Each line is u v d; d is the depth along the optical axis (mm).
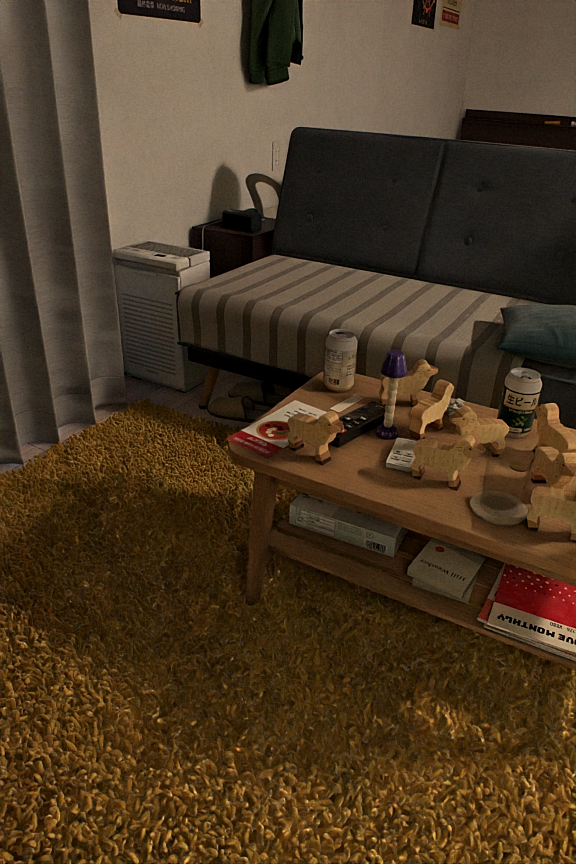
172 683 1158
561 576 970
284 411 1285
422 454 1063
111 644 1222
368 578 1223
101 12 1818
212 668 1202
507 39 4548
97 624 1277
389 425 1202
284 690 1148
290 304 1839
